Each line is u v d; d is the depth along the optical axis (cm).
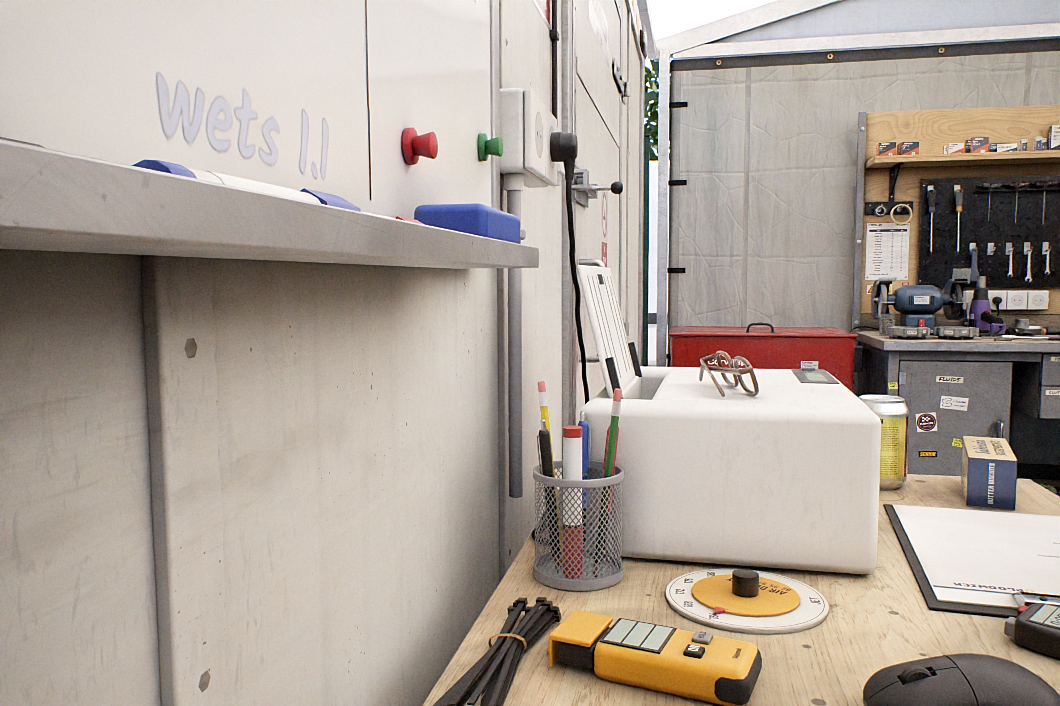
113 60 27.6
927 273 382.3
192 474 35.6
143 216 18.1
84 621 30.5
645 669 53.3
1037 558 77.1
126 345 32.6
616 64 214.2
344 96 45.8
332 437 51.4
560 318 140.3
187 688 35.5
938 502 98.3
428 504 70.5
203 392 36.4
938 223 379.5
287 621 45.9
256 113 36.6
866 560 72.7
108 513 31.7
